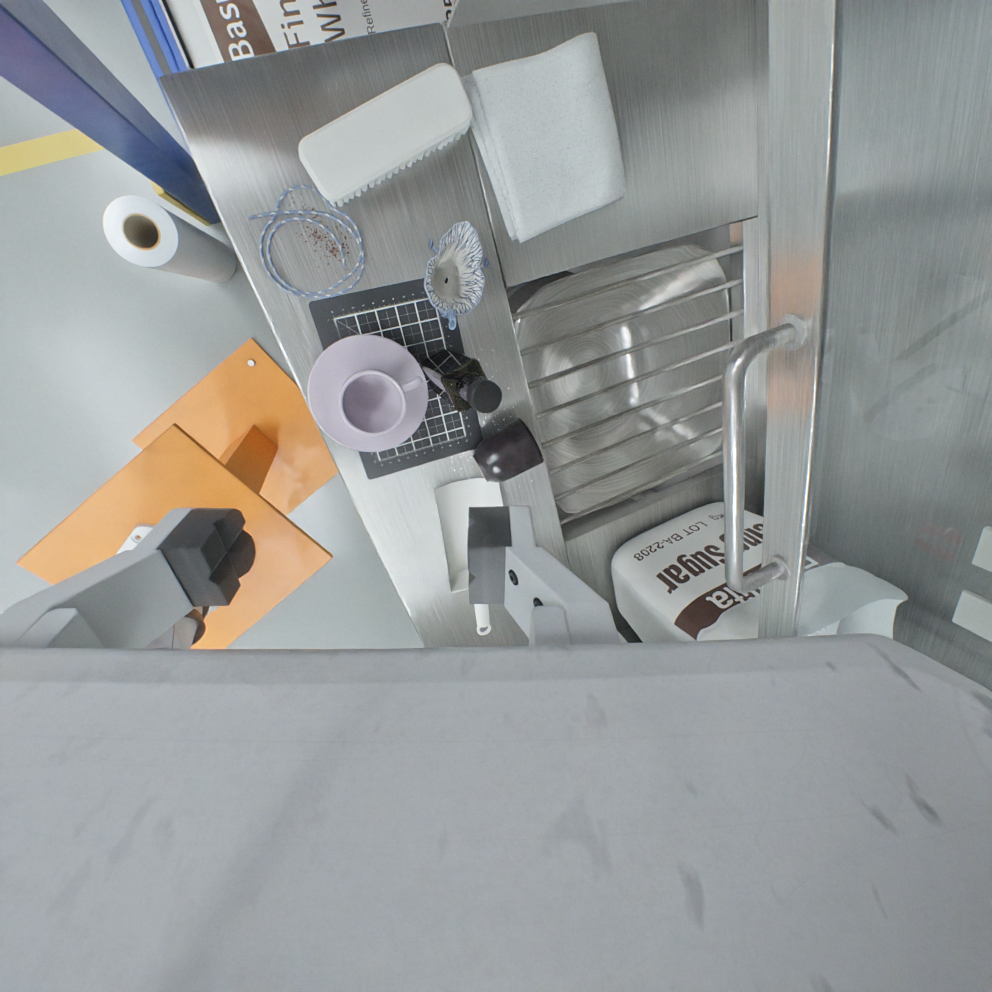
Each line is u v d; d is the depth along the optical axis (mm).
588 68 480
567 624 73
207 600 97
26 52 368
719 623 605
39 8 383
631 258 659
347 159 435
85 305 1087
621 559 793
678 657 59
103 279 1080
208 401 1256
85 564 678
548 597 80
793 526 270
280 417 1339
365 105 424
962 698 52
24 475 1177
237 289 1188
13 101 907
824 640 62
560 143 516
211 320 1194
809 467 244
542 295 664
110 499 657
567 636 70
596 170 529
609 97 513
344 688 54
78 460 1209
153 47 854
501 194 529
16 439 1140
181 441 661
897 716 51
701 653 60
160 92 984
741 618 594
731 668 57
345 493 1510
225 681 54
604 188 542
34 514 1219
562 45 469
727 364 216
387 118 433
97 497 650
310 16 743
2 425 1118
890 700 53
